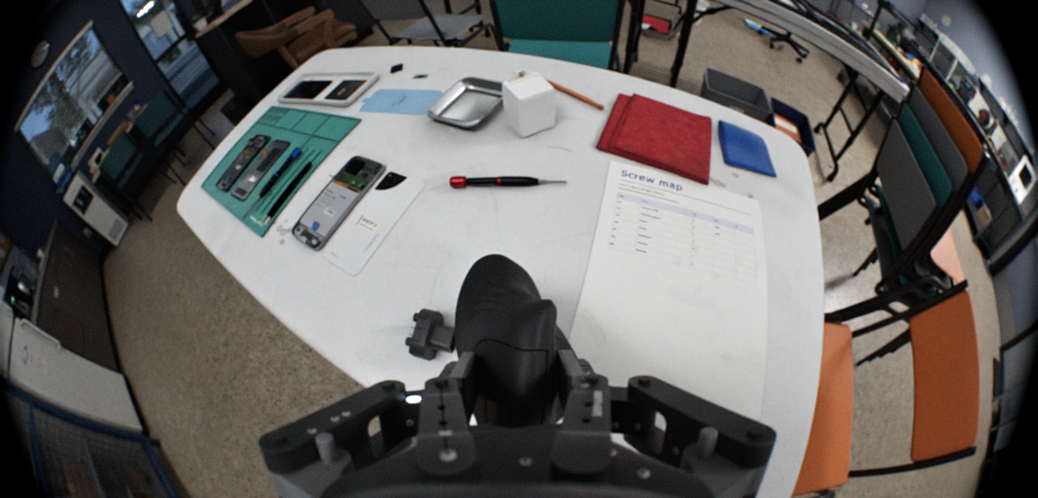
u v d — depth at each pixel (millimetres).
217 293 1218
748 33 2174
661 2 2302
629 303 307
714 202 356
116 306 1254
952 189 211
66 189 820
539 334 136
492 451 69
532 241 351
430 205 387
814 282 291
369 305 329
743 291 299
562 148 416
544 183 388
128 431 662
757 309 287
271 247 382
